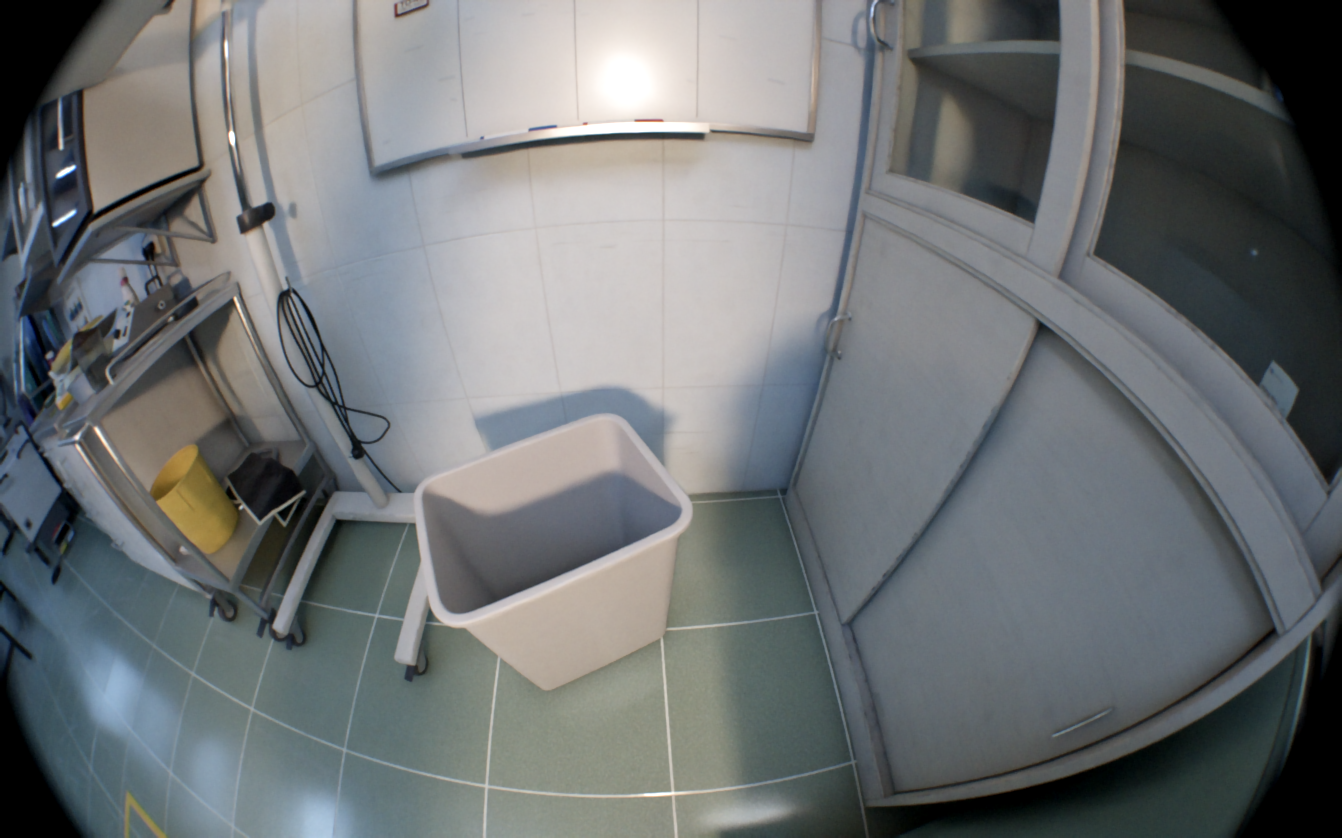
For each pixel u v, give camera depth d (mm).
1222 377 95
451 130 536
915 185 477
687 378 963
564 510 818
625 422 722
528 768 642
